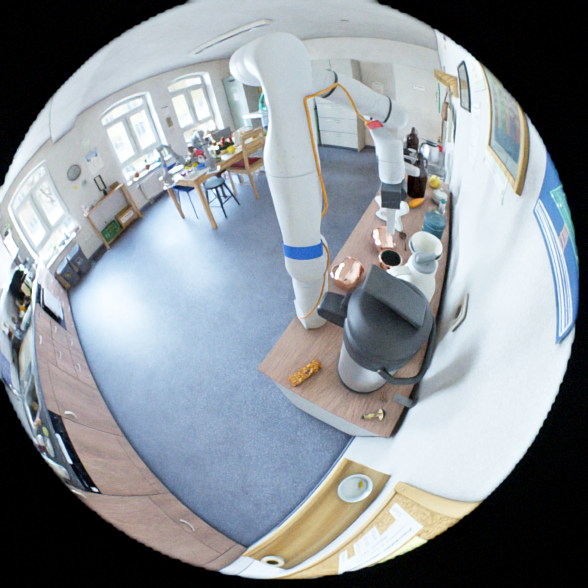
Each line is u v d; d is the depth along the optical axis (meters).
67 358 1.271
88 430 0.793
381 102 0.305
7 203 0.865
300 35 1.997
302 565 0.129
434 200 1.013
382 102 0.306
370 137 3.631
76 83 0.401
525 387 0.093
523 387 0.098
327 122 3.504
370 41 1.797
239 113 4.199
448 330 0.501
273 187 0.351
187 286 2.166
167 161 3.703
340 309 0.411
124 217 3.172
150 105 2.747
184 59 2.072
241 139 2.270
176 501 0.798
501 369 0.166
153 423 1.322
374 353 0.324
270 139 0.276
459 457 0.143
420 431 0.329
